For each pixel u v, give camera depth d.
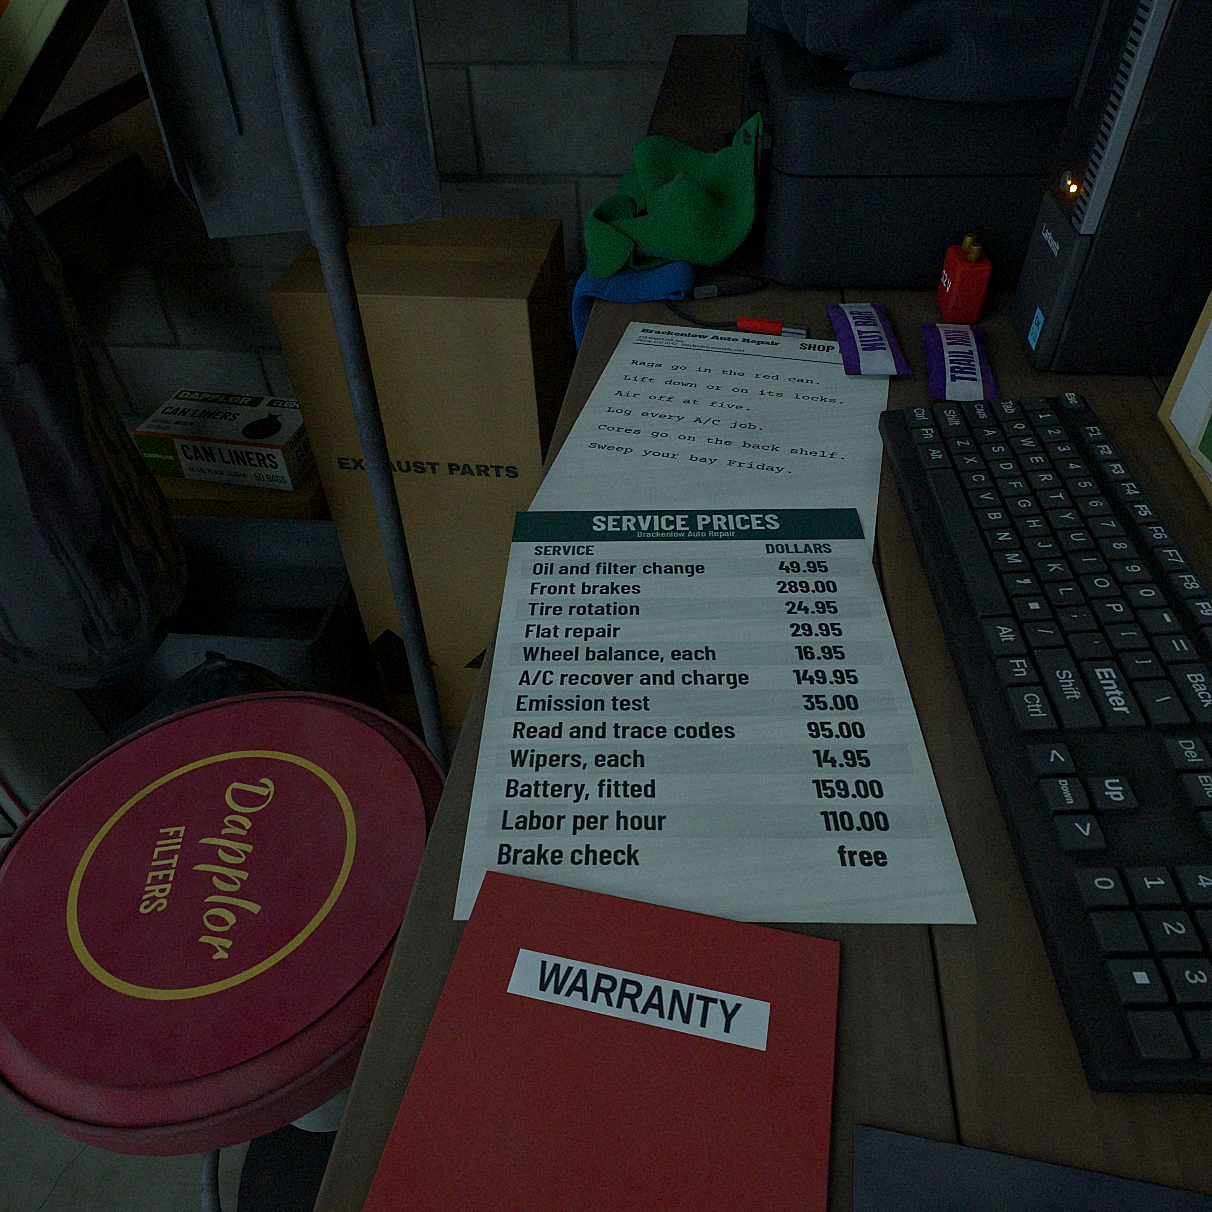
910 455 0.591
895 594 0.518
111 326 2.226
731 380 0.697
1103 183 0.594
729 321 0.770
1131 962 0.337
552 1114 0.322
